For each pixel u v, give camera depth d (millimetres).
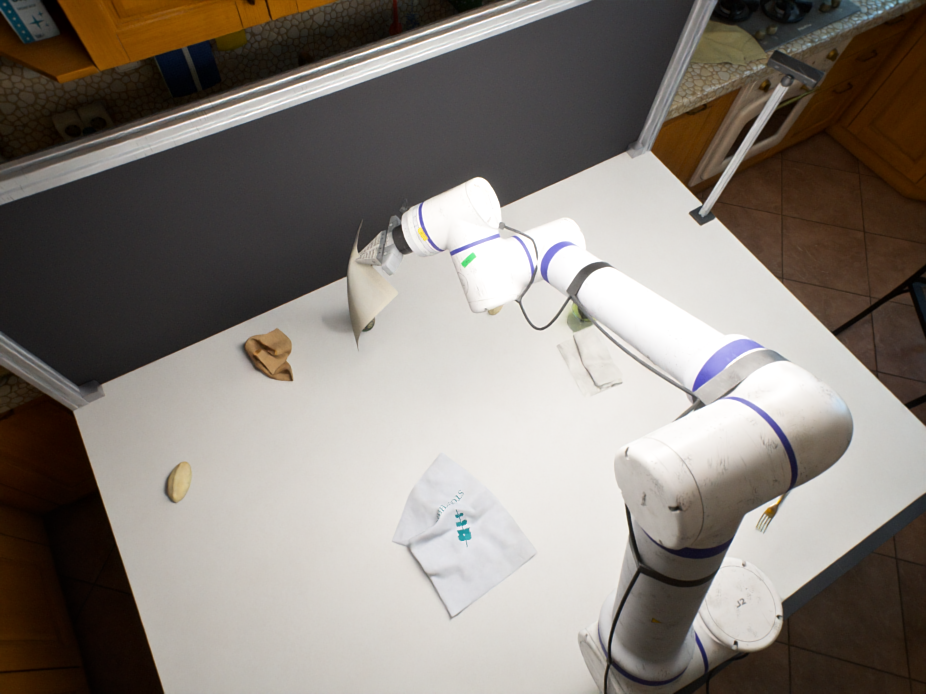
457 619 1282
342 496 1393
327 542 1344
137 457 1415
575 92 1566
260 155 1189
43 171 948
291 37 1798
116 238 1168
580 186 1880
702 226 1825
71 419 1771
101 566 2148
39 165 947
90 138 978
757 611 1042
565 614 1296
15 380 1511
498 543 1356
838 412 626
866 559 2281
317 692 1209
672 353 782
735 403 638
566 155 1787
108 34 1228
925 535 2334
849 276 2904
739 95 2365
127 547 1321
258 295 1541
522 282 1076
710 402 683
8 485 1864
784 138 3013
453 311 1643
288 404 1494
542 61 1405
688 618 811
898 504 1446
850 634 2156
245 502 1377
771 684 2069
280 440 1449
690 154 2577
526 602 1304
